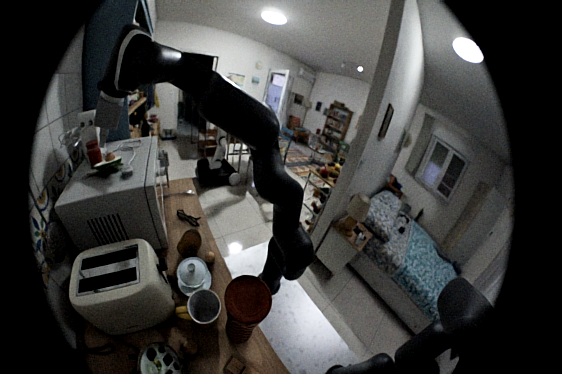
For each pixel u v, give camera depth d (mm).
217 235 1662
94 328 177
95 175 284
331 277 1490
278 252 520
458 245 1796
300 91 5277
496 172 1155
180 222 619
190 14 1839
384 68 746
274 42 3277
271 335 517
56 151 186
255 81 4138
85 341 130
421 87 1594
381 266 1358
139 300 216
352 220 1258
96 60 273
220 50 3070
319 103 5373
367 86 3779
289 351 473
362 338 1019
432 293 900
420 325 916
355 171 1132
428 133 2577
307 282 1464
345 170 1194
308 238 428
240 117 252
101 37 231
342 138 4792
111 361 147
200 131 2879
